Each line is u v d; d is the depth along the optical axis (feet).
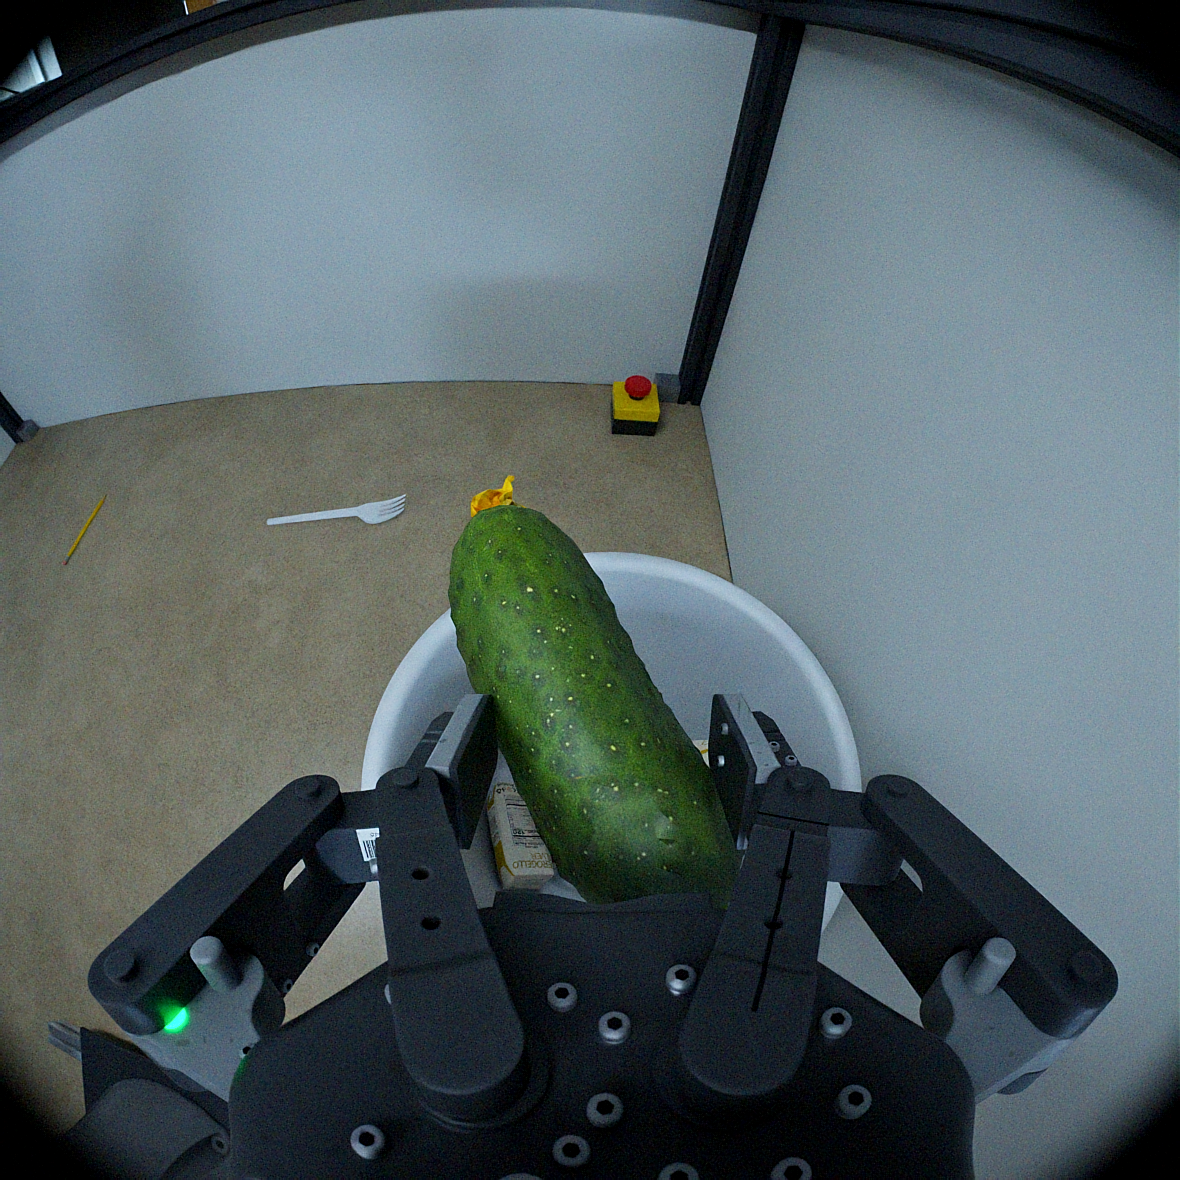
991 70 0.469
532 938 0.187
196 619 1.885
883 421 1.075
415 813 0.262
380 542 2.147
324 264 1.966
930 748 0.883
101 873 1.294
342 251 1.924
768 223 1.630
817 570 1.429
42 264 1.449
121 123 1.050
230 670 1.798
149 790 1.506
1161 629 0.405
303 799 0.263
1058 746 0.566
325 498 2.243
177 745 1.616
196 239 1.681
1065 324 0.523
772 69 1.204
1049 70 0.295
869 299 1.071
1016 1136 0.356
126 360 2.177
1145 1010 0.276
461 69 1.276
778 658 1.082
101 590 1.890
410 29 1.100
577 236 1.973
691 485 2.434
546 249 2.027
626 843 0.344
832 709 0.982
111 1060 0.849
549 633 0.424
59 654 1.698
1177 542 0.381
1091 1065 0.310
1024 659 0.660
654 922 0.196
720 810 0.384
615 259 2.079
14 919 1.059
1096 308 0.456
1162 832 0.353
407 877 0.195
